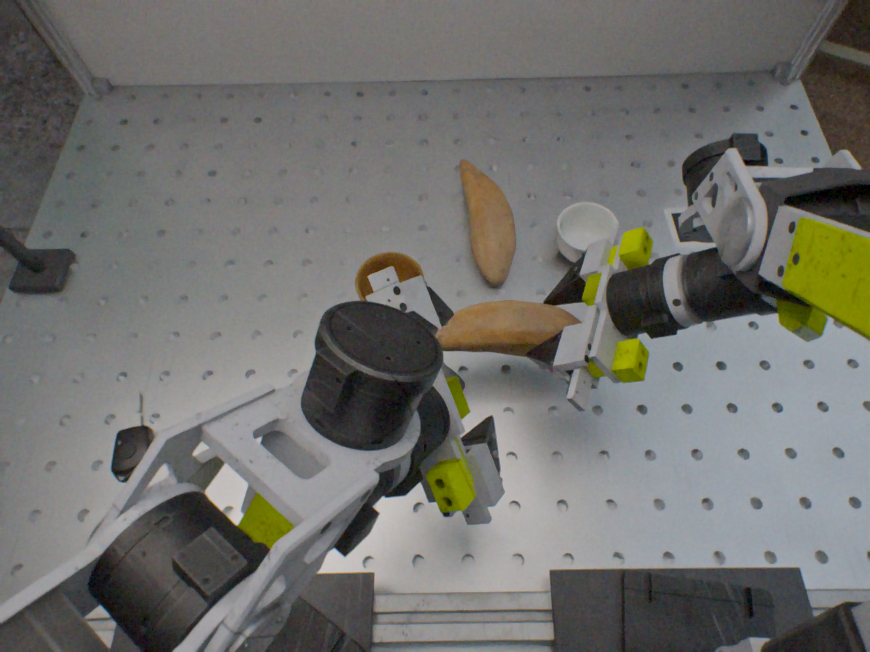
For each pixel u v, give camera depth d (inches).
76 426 25.10
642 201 30.31
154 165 32.00
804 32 32.40
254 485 9.46
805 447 24.17
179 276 28.60
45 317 27.64
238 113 33.78
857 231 9.98
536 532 22.76
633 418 24.85
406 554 22.46
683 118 33.02
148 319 27.50
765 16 31.50
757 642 12.46
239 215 30.31
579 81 34.58
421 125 33.12
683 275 17.58
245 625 8.74
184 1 30.29
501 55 33.32
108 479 24.01
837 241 10.05
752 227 12.90
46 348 26.87
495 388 25.59
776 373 25.71
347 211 30.32
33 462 24.40
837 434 24.40
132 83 34.79
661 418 24.83
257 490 9.45
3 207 74.95
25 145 80.20
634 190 30.66
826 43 82.90
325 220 30.07
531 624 19.87
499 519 23.01
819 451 24.08
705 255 16.84
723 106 33.40
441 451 15.62
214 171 31.86
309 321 27.31
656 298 17.50
